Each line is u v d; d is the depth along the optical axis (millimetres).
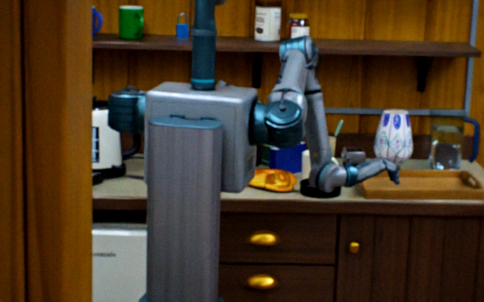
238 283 3362
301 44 3017
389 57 3765
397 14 3733
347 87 3783
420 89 3789
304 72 2985
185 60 3735
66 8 411
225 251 3337
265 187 3378
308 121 3075
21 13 412
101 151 3442
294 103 2835
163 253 2767
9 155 421
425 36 3758
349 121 3810
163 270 2777
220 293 3367
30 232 429
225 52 3736
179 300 2785
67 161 425
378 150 3587
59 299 435
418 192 3330
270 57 3747
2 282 433
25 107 418
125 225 3352
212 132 2676
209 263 2753
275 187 3357
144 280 3327
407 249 3362
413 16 3737
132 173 3532
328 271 3366
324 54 3753
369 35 3749
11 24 410
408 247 3363
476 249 3372
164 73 3742
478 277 3393
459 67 3784
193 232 2736
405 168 3705
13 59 413
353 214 3328
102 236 3290
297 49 3013
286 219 3322
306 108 2872
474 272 3389
